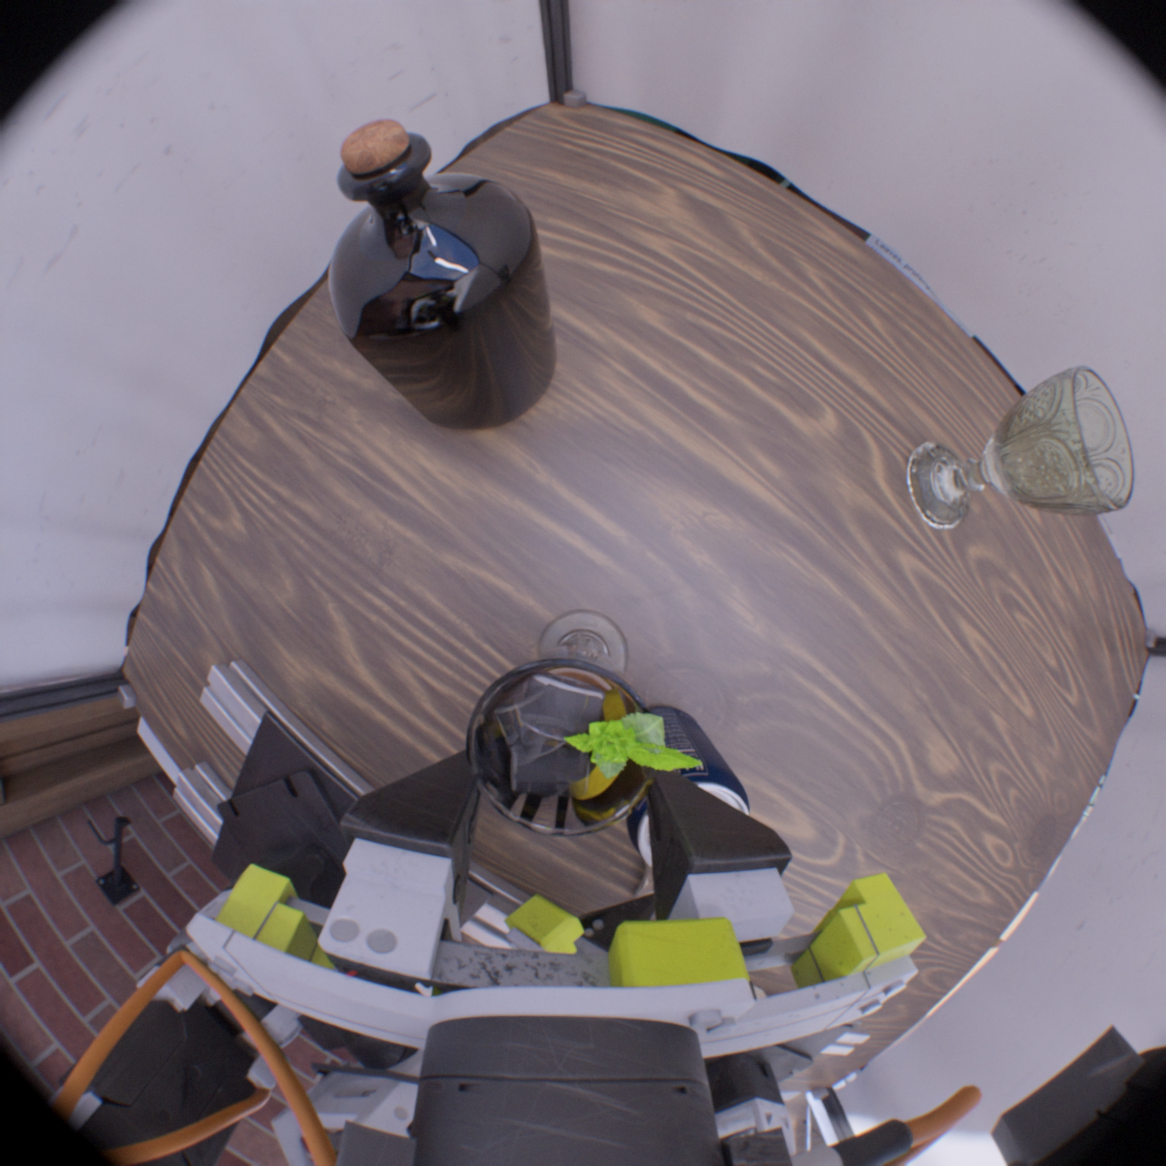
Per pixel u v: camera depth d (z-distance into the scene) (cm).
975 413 29.8
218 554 29.8
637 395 29.8
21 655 15.3
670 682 29.8
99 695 25.4
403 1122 6.4
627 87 26.7
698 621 29.8
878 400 29.8
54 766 32.4
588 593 29.8
